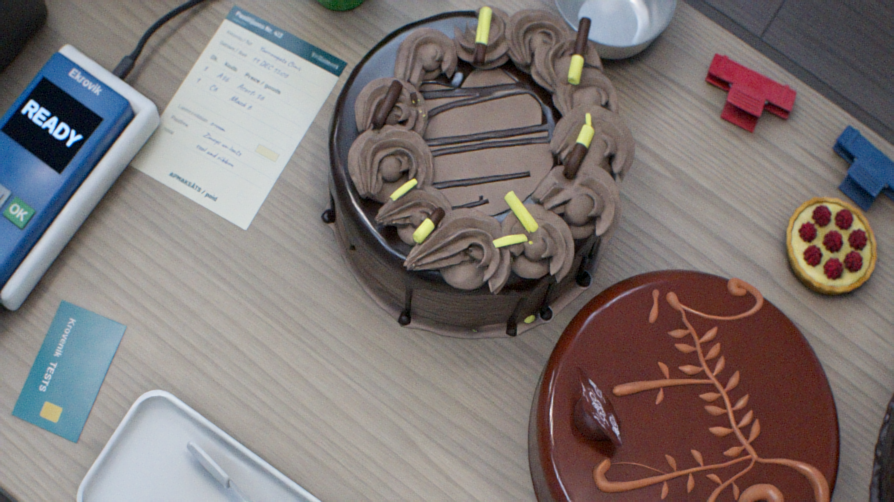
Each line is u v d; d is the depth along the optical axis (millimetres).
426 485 923
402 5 1030
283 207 980
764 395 897
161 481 917
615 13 1026
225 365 945
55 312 955
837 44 2070
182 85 1008
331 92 1007
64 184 934
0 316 954
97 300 958
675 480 880
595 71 917
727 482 878
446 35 927
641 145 998
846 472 929
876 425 939
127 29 1023
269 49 1017
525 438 933
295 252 970
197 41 1019
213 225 975
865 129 1006
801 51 2064
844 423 939
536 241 875
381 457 928
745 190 989
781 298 965
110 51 1017
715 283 919
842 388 946
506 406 939
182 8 1012
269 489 917
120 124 956
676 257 972
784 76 1018
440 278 890
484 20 911
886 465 906
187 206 980
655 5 1015
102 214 977
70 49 983
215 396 939
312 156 992
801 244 958
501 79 932
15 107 950
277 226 975
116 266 966
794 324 916
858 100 2041
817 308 963
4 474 921
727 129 1003
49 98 951
